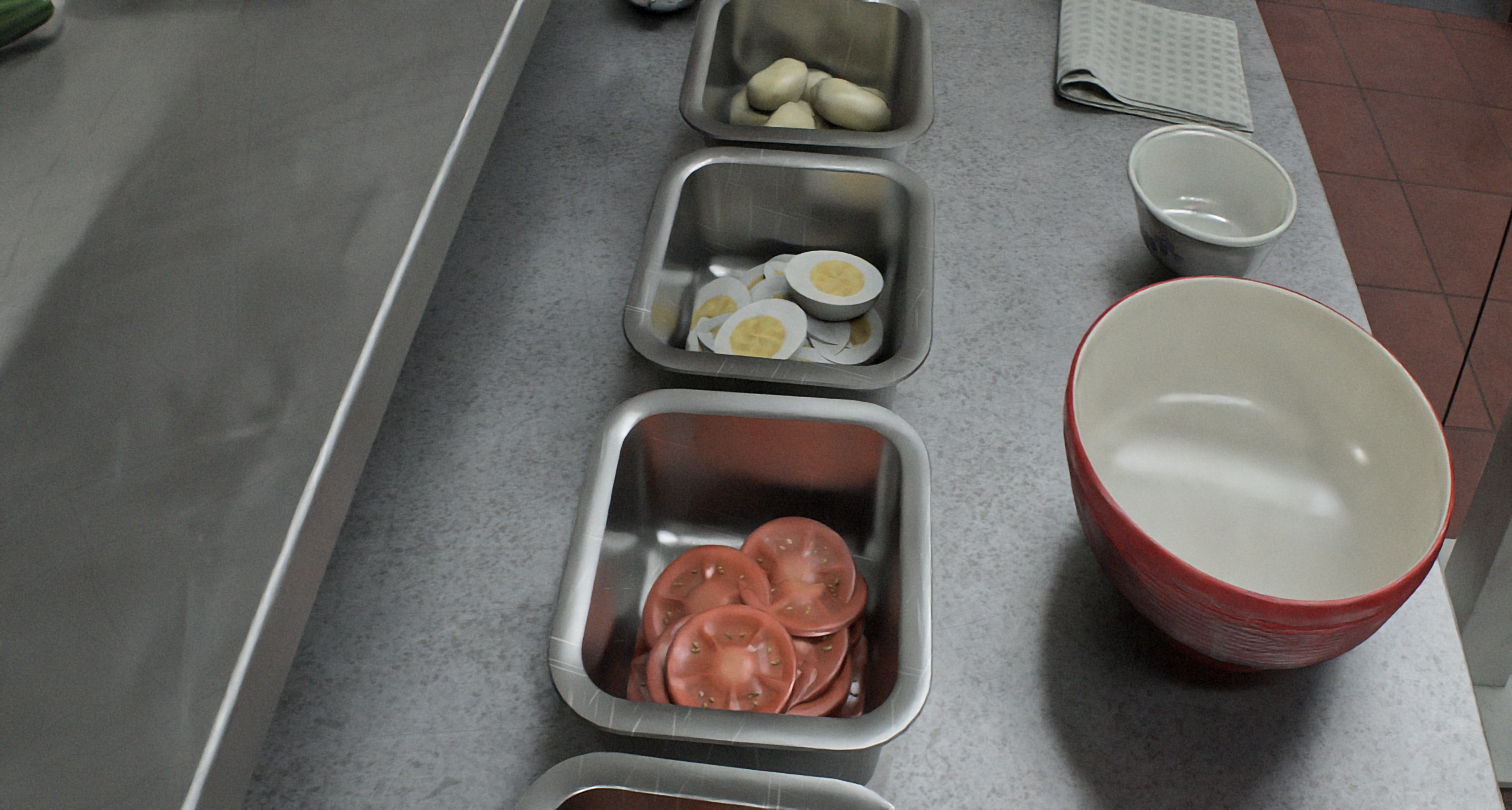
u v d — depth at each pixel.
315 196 0.559
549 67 0.988
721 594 0.617
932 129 0.925
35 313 0.511
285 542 0.428
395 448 0.723
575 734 0.600
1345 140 2.434
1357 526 0.634
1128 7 1.024
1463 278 2.150
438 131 0.590
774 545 0.637
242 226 0.546
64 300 0.516
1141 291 0.662
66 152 0.592
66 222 0.553
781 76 0.883
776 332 0.714
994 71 0.978
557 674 0.540
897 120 0.910
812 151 0.814
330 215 0.549
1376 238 2.224
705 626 0.598
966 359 0.765
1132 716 0.600
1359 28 2.740
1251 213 0.821
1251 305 0.674
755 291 0.766
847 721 0.523
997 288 0.808
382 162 0.574
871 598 0.643
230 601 0.411
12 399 0.476
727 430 0.644
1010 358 0.765
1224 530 0.643
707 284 0.778
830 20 0.922
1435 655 0.615
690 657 0.589
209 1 0.687
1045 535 0.675
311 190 0.562
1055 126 0.928
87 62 0.650
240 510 0.437
